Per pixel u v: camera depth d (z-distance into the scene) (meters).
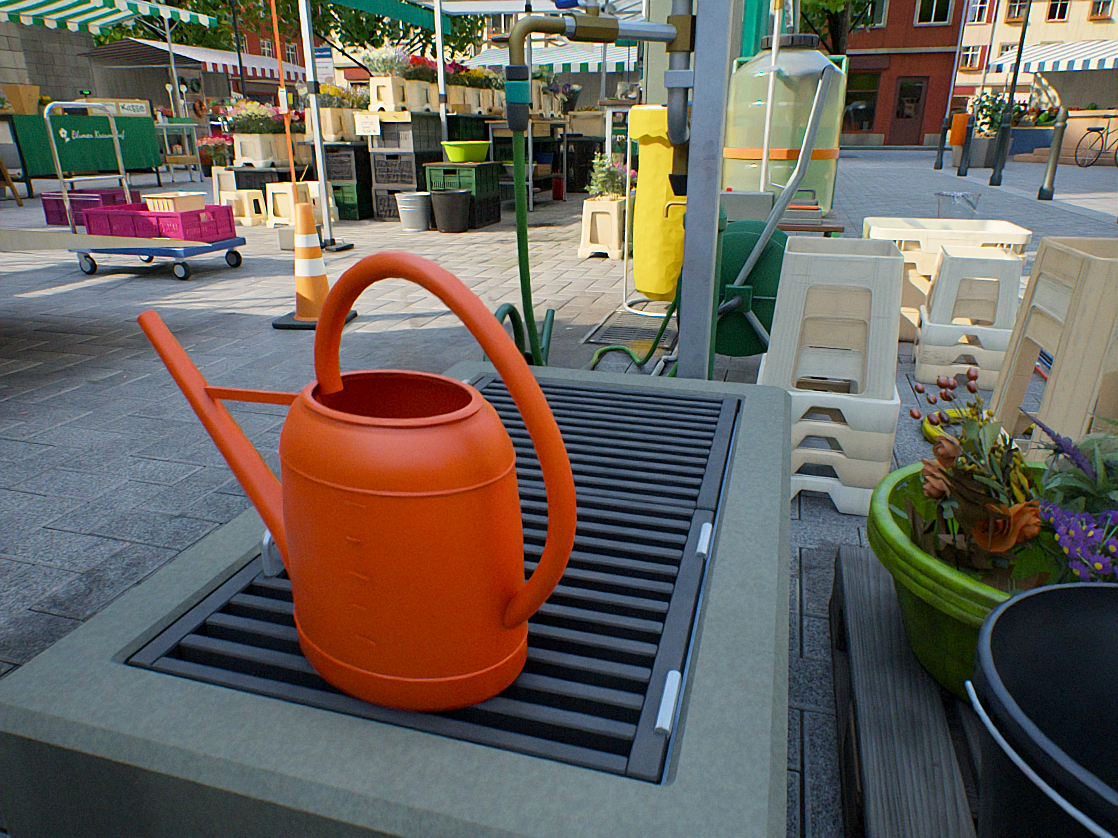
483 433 0.506
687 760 0.496
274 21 4.501
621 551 0.756
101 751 0.517
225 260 4.509
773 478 0.897
